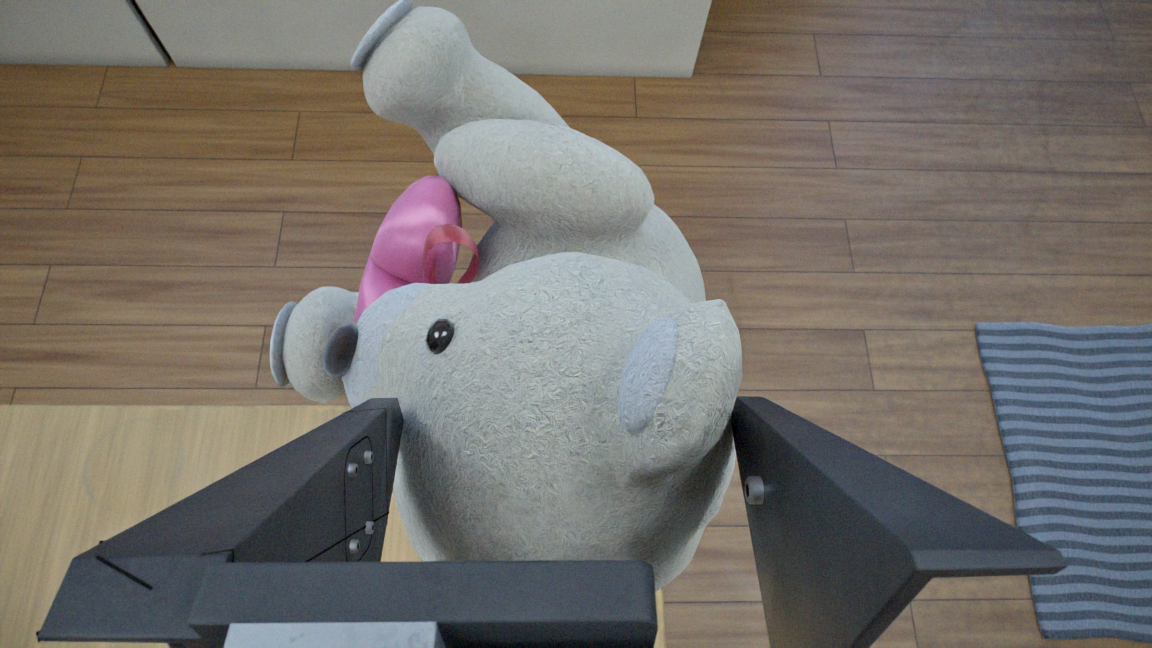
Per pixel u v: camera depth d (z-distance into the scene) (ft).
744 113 5.667
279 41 5.378
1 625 1.866
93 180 5.212
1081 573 4.452
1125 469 4.707
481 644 0.290
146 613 0.287
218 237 5.084
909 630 4.308
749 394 4.813
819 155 5.549
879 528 0.337
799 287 5.123
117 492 2.000
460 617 0.272
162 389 4.665
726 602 4.324
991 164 5.582
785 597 0.481
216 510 0.354
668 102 5.677
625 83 5.729
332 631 0.268
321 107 5.527
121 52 5.462
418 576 0.282
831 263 5.205
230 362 4.751
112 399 4.628
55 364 4.698
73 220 5.087
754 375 4.864
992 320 5.088
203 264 5.003
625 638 0.286
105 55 5.488
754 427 0.558
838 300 5.097
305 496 0.393
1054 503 4.606
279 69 5.643
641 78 5.754
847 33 6.014
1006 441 4.727
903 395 4.855
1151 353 5.021
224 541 0.316
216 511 0.353
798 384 4.853
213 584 0.279
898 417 4.796
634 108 5.642
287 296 4.940
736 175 5.450
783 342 4.962
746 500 0.583
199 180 5.248
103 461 2.029
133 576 0.296
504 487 0.559
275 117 5.476
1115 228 5.412
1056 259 5.292
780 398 4.812
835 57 5.914
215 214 5.150
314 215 5.179
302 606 0.274
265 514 0.347
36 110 5.413
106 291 4.900
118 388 4.656
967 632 4.317
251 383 4.704
